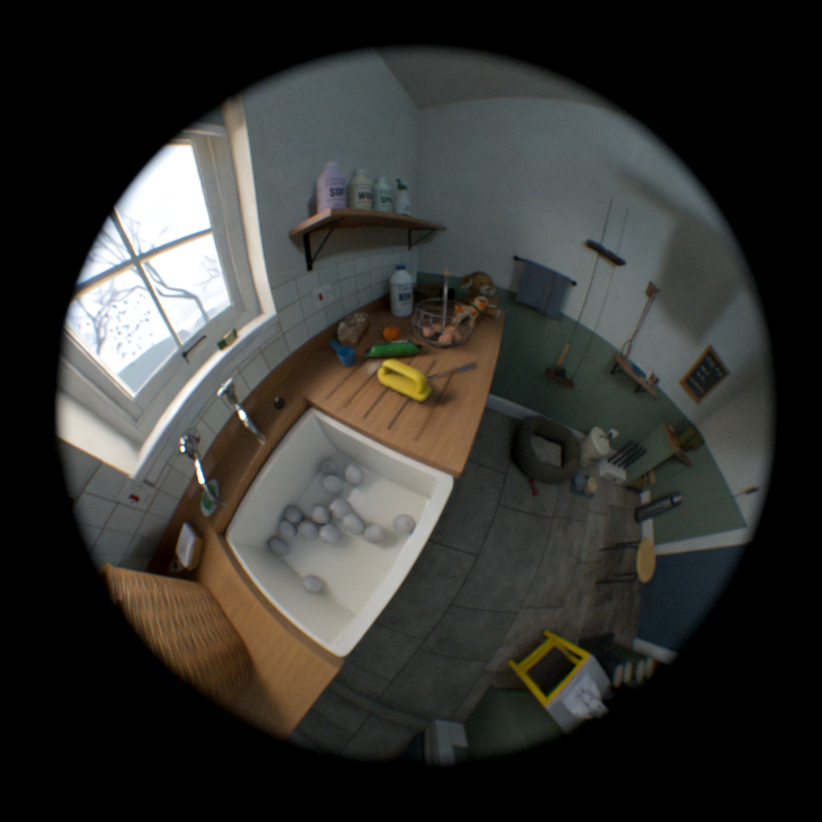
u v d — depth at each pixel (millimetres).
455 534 984
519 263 734
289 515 420
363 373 560
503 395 1518
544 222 427
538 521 965
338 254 499
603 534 679
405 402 486
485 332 760
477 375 562
